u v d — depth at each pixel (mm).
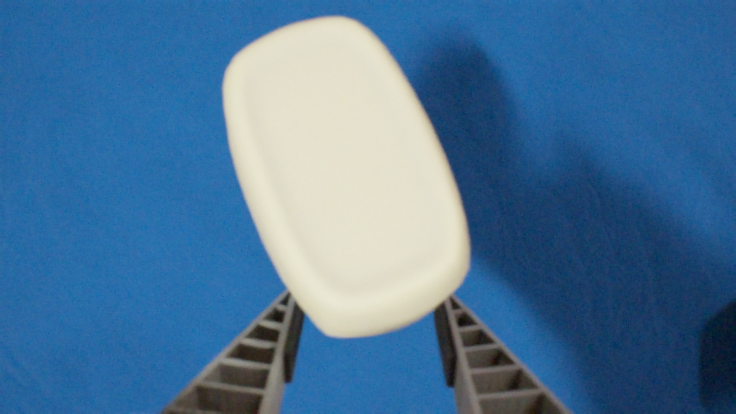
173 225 392
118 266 394
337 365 400
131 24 380
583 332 398
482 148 387
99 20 380
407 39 381
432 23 380
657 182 389
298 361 400
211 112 385
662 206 390
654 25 379
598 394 402
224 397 121
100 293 396
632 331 398
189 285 395
